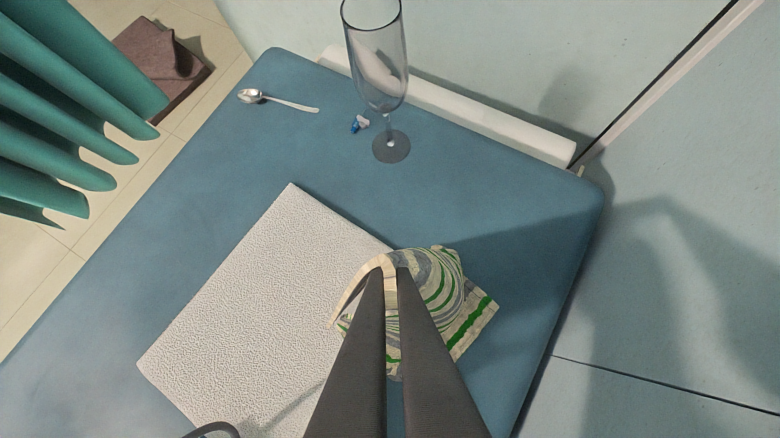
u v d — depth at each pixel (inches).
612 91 22.00
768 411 6.04
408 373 2.65
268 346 14.81
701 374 7.57
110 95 32.55
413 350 2.85
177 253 16.94
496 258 15.75
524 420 14.77
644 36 18.05
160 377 14.61
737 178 9.65
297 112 19.30
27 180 30.71
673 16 16.62
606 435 9.46
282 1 27.27
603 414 10.02
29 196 30.27
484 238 16.11
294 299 15.41
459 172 17.34
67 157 31.94
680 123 14.87
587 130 26.15
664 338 9.22
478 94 27.60
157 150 52.51
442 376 2.60
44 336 16.01
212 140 19.06
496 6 20.01
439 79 27.92
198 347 15.00
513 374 14.10
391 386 14.27
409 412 2.36
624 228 14.92
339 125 18.80
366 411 2.37
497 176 17.12
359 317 3.27
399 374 13.60
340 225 16.37
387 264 3.91
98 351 15.60
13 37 24.87
